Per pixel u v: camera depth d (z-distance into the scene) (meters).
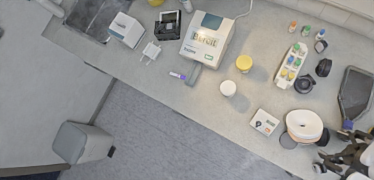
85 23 1.300
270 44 0.827
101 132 1.819
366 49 0.726
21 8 1.027
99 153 1.750
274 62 0.807
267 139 0.750
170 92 0.889
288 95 0.766
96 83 1.823
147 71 0.941
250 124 0.761
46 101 1.437
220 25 0.805
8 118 1.214
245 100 0.802
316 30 0.792
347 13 0.688
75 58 1.513
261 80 0.804
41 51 1.249
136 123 1.880
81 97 1.734
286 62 0.770
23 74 1.201
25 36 1.117
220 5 0.925
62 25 1.159
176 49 0.930
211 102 0.834
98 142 1.677
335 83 0.731
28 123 1.367
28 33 1.126
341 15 0.714
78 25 1.261
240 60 0.771
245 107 0.796
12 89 1.171
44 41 1.239
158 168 1.735
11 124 1.249
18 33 1.072
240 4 0.901
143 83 0.933
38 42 1.206
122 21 0.906
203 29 0.821
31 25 1.121
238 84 0.823
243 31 0.869
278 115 0.759
